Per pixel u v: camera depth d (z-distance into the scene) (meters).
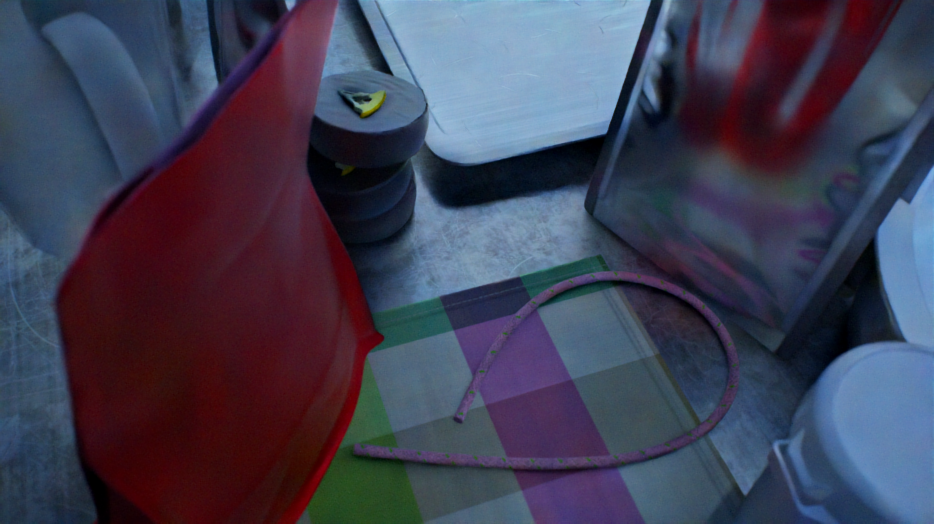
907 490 0.241
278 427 0.303
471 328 0.394
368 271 0.414
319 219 0.321
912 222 0.345
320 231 0.322
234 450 0.282
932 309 0.399
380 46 0.501
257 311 0.268
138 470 0.247
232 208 0.218
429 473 0.346
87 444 0.224
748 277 0.379
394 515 0.334
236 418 0.277
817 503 0.263
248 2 0.418
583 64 0.528
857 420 0.255
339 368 0.346
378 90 0.406
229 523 0.295
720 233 0.377
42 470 0.341
